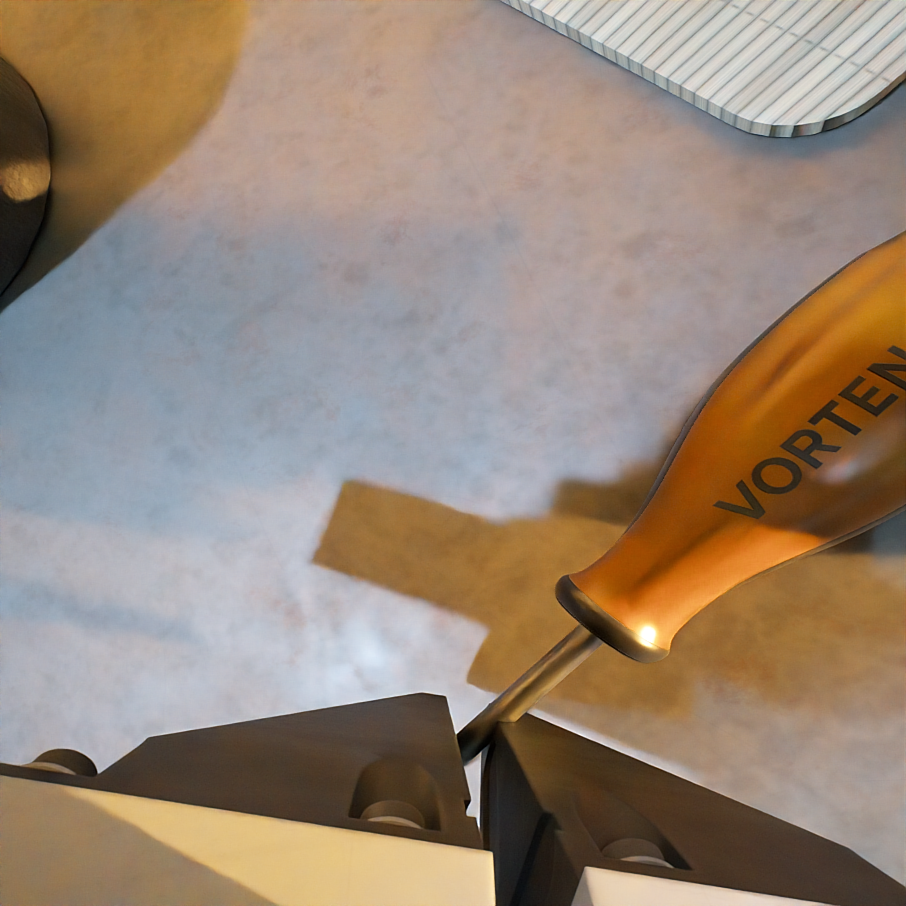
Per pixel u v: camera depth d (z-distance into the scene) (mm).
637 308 128
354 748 78
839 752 111
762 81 121
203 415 151
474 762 126
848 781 110
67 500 158
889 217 118
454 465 134
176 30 165
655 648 97
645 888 52
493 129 140
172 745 69
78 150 169
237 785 61
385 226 144
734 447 92
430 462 135
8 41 180
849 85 117
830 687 112
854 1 118
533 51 139
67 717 152
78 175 168
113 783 57
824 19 119
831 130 122
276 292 149
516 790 81
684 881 56
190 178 159
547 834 68
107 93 169
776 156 124
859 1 118
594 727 121
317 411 143
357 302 144
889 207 118
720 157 127
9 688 157
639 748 119
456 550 132
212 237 155
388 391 139
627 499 124
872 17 117
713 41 124
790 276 121
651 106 131
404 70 147
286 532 142
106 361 159
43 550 158
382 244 143
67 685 152
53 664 154
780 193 123
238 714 140
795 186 122
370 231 145
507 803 84
